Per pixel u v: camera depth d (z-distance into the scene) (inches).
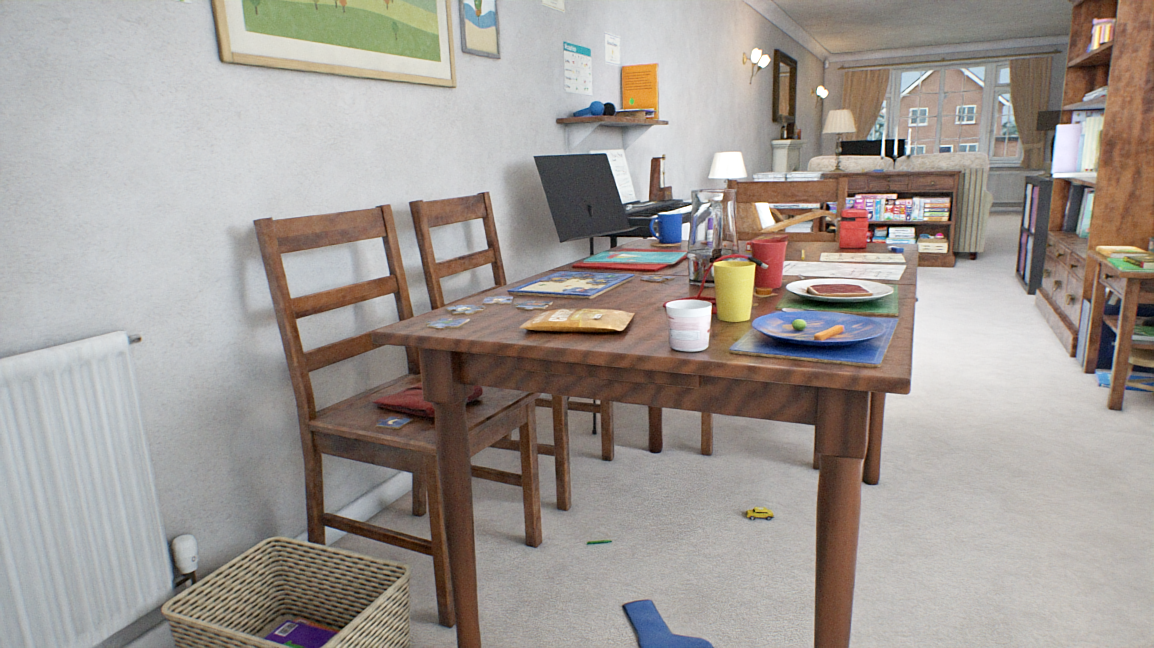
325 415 68.97
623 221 116.73
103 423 55.48
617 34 145.91
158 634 62.23
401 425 65.23
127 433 57.23
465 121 99.72
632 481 93.20
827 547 44.10
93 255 55.80
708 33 205.21
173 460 63.05
